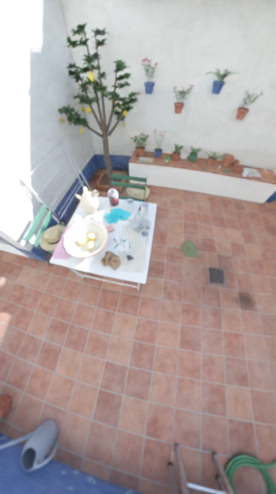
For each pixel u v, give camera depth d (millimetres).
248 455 810
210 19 1091
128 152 2590
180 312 1470
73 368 1196
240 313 1418
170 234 2042
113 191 1335
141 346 1302
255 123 1722
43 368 1190
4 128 998
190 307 1493
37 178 1472
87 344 1317
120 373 1175
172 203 2383
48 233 1437
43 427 890
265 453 819
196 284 1636
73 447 885
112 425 963
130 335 1363
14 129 1081
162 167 2286
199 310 1469
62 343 1318
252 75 1344
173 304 1522
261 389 1040
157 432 932
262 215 2208
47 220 1406
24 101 1099
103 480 785
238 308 1448
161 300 1555
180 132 2092
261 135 1820
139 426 957
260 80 1359
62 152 1795
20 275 1735
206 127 1938
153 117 1989
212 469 797
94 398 1067
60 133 1666
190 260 1811
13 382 1115
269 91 1413
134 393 1086
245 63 1281
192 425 945
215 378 1116
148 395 1074
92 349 1291
